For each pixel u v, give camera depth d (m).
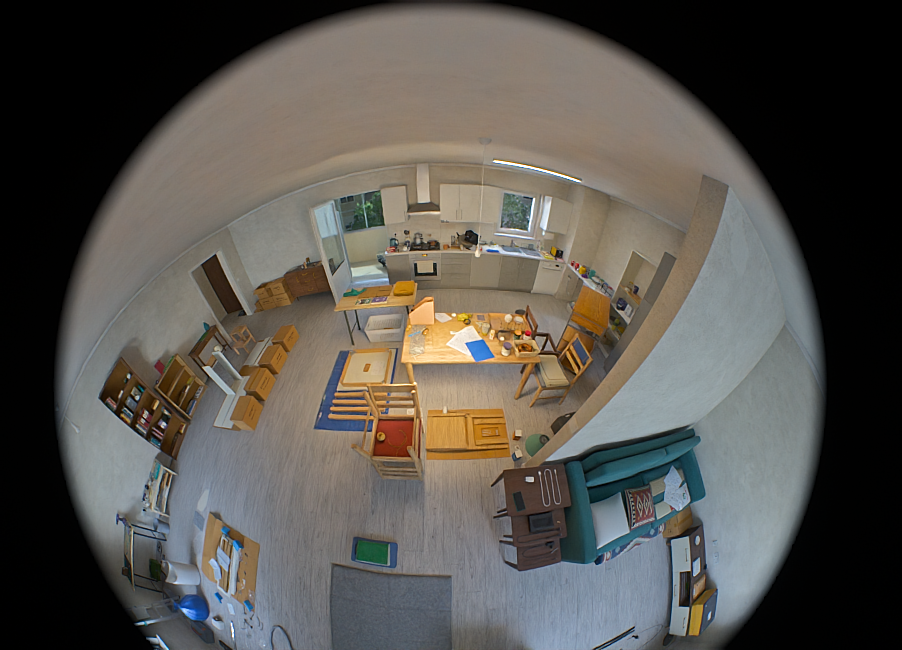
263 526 1.633
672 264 1.255
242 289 3.829
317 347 3.343
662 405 0.981
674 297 0.443
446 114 0.430
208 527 1.391
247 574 1.208
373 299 2.723
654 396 0.883
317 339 3.474
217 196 0.524
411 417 1.936
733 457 0.767
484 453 2.263
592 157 0.600
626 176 0.644
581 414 1.160
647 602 0.860
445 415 2.456
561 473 1.559
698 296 0.362
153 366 1.545
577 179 1.584
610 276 2.992
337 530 1.743
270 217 2.902
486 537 1.736
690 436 1.346
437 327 2.361
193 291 2.294
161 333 1.666
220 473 1.919
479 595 1.380
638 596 0.971
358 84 0.143
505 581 1.449
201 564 1.019
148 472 1.178
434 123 0.549
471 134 0.734
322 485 2.022
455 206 3.079
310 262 4.035
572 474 1.503
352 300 2.794
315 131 0.375
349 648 0.931
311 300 4.391
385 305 2.668
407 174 2.749
